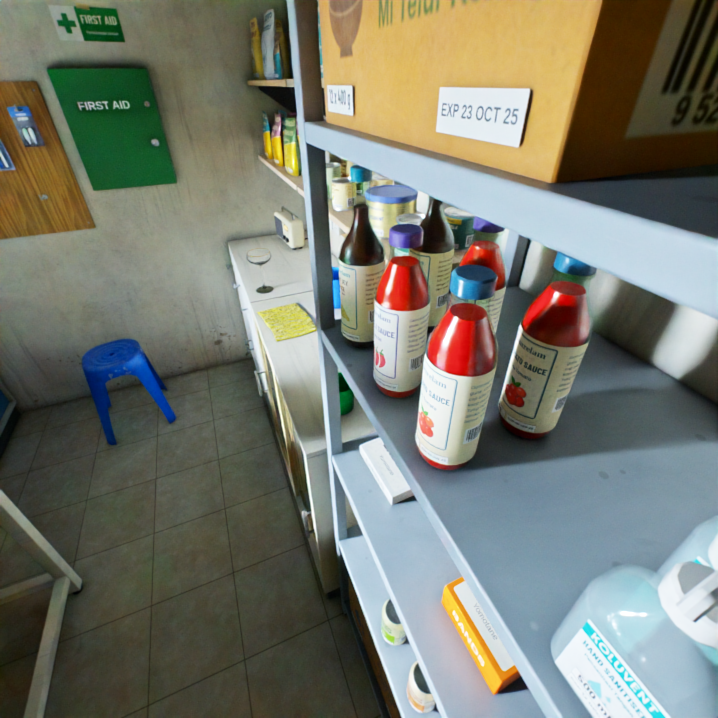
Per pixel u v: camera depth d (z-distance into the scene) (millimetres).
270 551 1592
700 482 424
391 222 915
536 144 199
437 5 248
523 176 211
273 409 1878
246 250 2094
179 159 1938
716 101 206
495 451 463
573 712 272
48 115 1662
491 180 214
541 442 474
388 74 325
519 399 450
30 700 1114
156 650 1320
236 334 2575
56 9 1520
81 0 1534
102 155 1695
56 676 1266
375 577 1025
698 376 545
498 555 363
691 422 498
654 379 569
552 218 182
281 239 2232
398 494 776
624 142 199
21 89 1590
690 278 134
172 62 1735
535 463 448
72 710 1196
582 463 447
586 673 260
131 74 1593
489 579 345
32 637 1356
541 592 336
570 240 176
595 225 163
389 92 330
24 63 1564
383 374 522
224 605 1430
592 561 357
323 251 615
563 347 391
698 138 216
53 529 1684
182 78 1778
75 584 1439
